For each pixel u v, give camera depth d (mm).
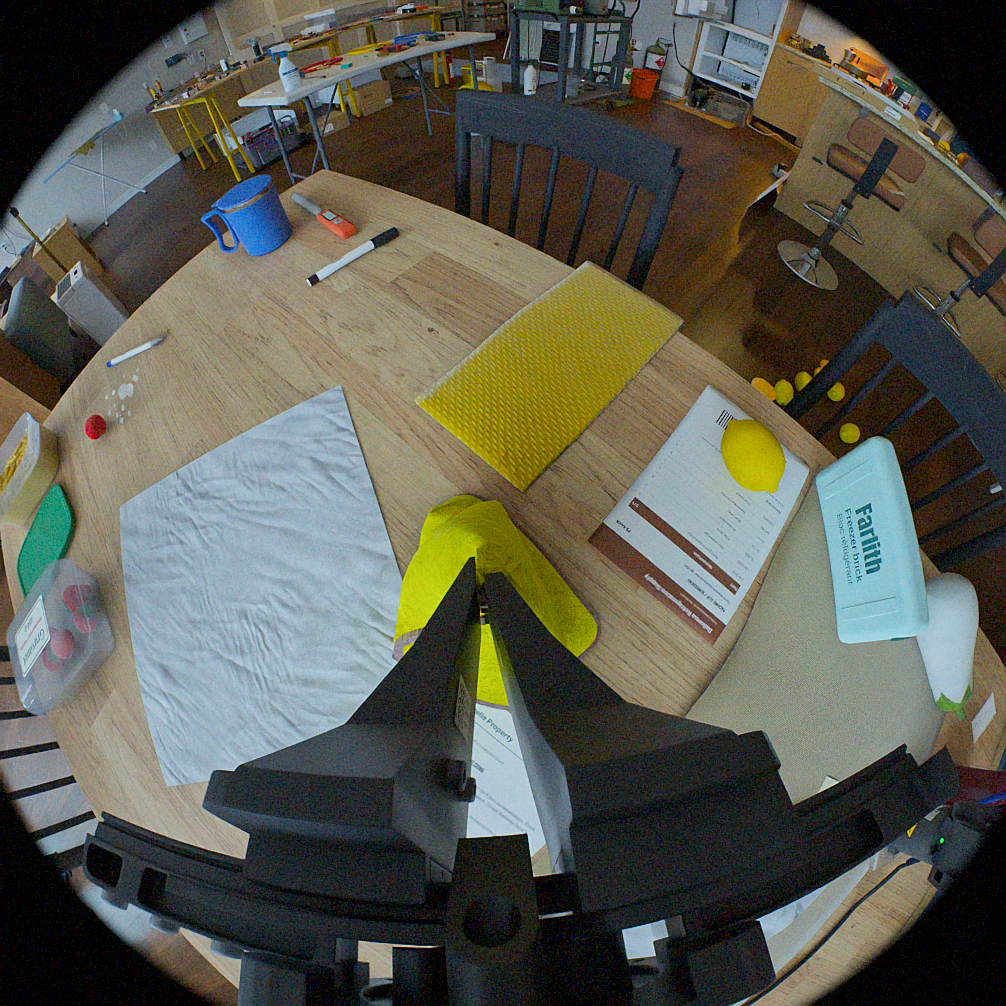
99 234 2064
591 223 1545
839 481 291
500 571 103
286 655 294
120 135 1657
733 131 2140
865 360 1321
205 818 240
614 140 383
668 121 2100
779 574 308
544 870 236
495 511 281
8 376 746
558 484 340
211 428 367
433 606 255
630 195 444
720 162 1869
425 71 2673
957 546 376
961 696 213
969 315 1152
